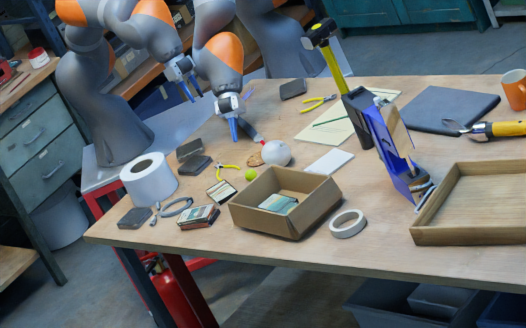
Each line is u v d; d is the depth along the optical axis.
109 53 4.615
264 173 3.686
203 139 4.265
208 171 4.042
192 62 4.049
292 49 4.642
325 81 4.258
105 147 4.734
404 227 3.288
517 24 5.945
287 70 4.659
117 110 4.694
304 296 4.336
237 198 3.636
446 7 6.038
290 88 4.275
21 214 5.418
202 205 3.860
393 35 6.421
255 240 3.549
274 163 3.817
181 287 4.349
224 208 3.786
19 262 5.503
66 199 5.859
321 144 3.880
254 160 3.949
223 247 3.589
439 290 3.924
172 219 3.863
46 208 5.790
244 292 4.929
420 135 3.671
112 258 5.618
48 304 5.497
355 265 3.232
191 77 4.064
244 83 4.900
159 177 3.973
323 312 4.206
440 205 3.281
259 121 4.203
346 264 3.253
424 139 3.641
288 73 4.662
